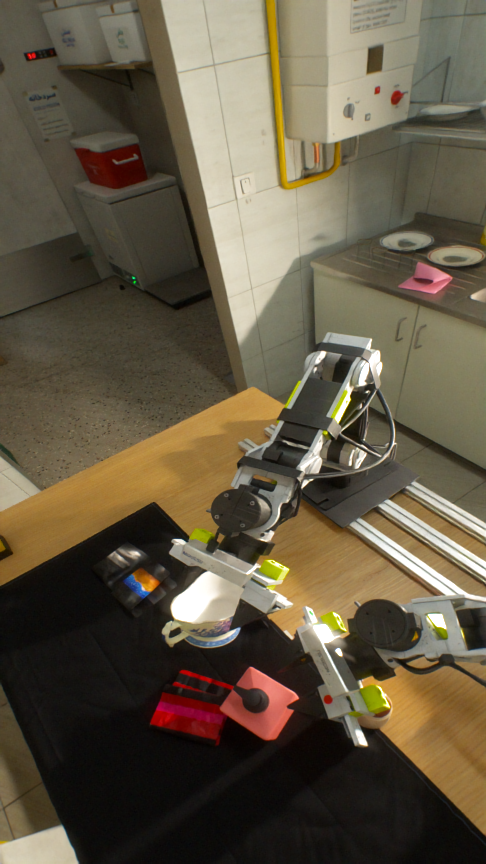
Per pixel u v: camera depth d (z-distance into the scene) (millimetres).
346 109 1320
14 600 925
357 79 1285
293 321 2129
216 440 1190
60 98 2887
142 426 2441
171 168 3204
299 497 580
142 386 2699
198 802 657
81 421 2532
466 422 1759
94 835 643
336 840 609
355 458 874
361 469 600
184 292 3343
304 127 1399
